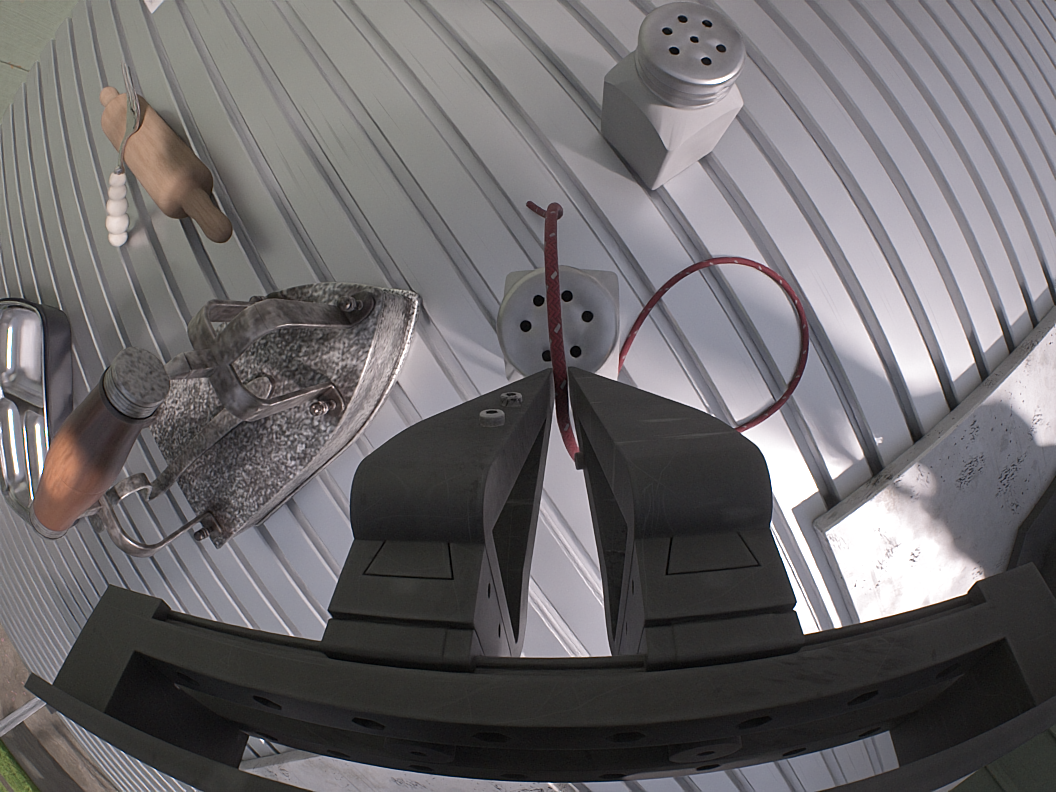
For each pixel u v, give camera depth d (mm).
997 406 195
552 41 219
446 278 246
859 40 190
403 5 224
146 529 305
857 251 214
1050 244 184
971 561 209
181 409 227
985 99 177
